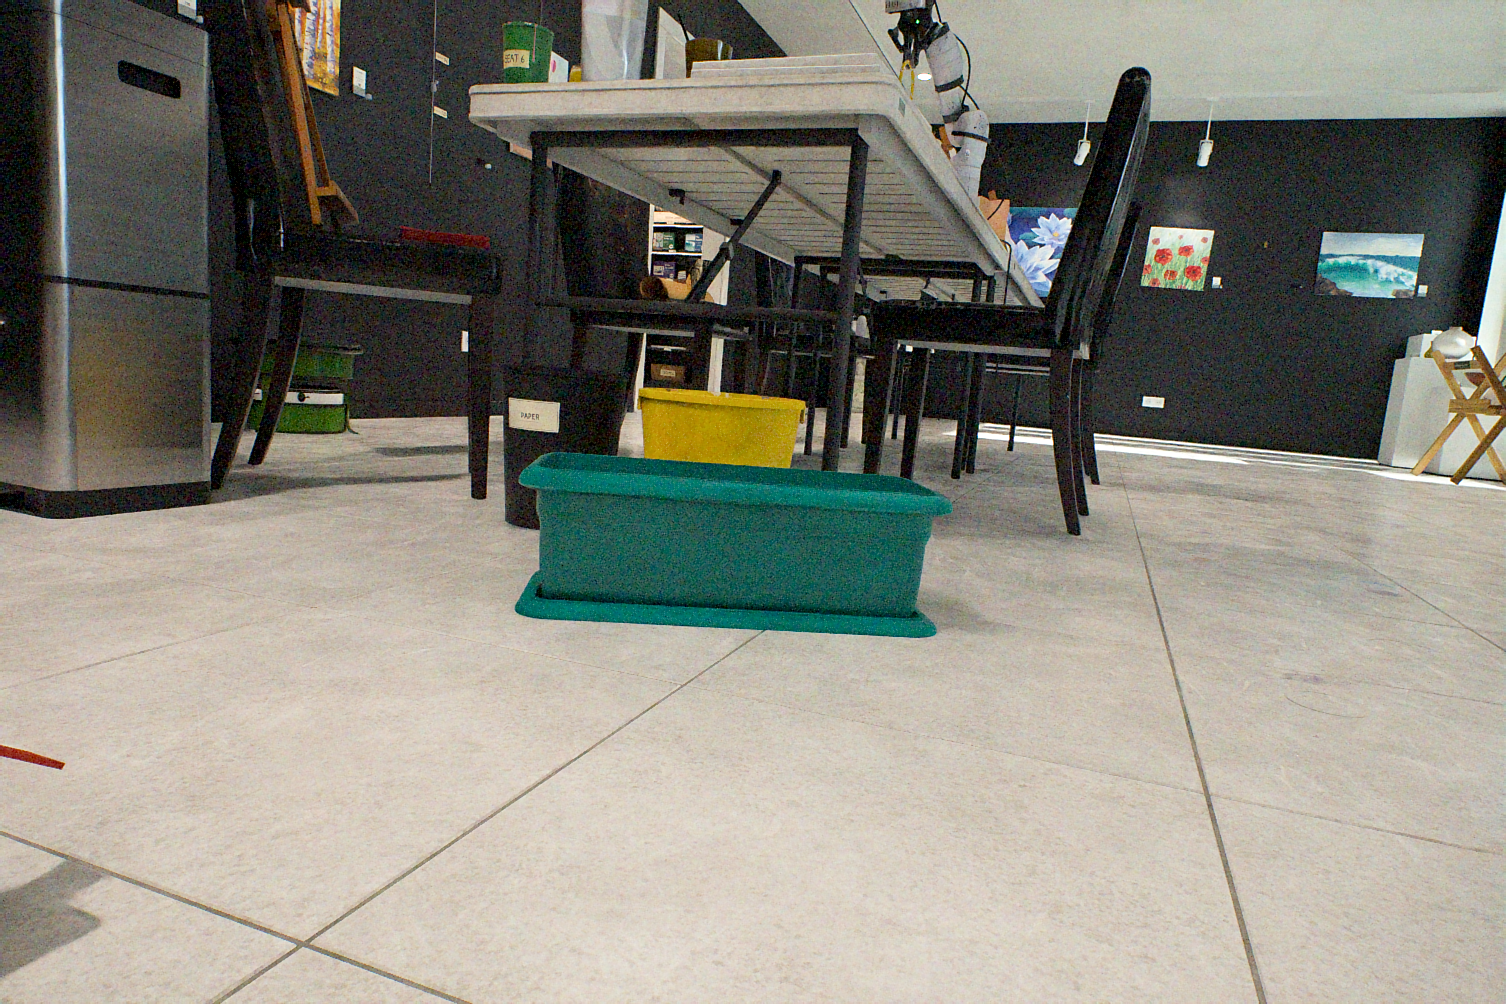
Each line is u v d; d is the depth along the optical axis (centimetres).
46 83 125.8
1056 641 112.6
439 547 136.6
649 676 88.0
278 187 163.7
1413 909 57.0
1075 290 194.4
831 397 155.6
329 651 87.5
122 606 96.0
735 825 60.4
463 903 49.5
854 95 137.8
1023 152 839.9
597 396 154.2
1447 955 52.3
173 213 143.1
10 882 48.1
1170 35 612.9
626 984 44.1
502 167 407.3
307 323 319.2
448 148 373.7
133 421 141.7
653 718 77.5
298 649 87.3
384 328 353.3
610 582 106.8
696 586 107.9
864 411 432.5
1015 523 212.3
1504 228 701.5
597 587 106.8
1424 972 50.5
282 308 201.0
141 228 139.0
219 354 289.1
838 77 138.0
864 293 284.6
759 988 44.6
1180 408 817.2
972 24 621.9
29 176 127.9
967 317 203.4
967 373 300.3
